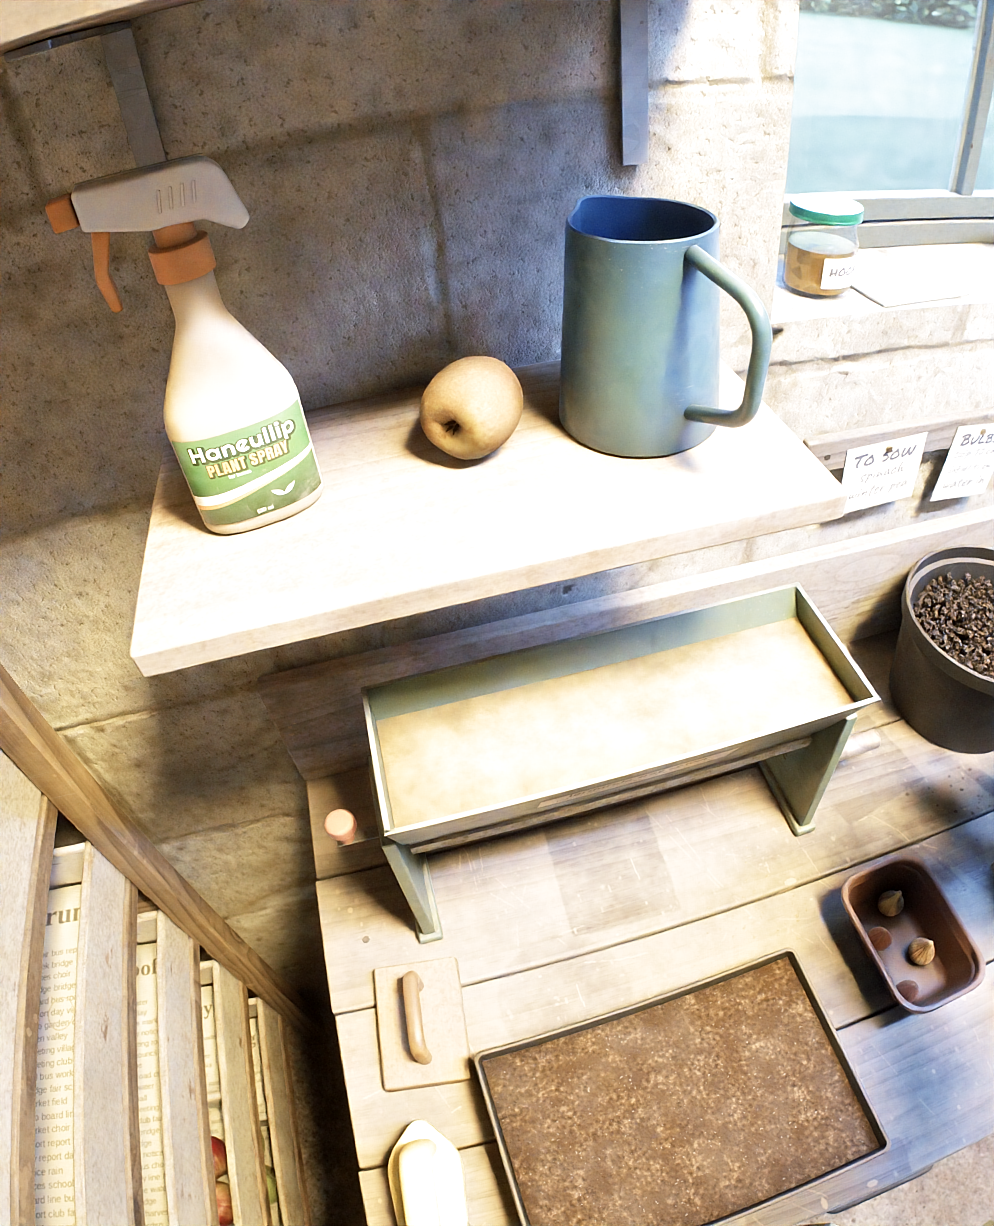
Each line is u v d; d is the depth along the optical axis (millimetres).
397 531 463
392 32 408
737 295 385
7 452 532
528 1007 679
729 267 581
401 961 718
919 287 669
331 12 390
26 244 434
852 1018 640
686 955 702
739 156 516
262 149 440
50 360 495
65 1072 697
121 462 568
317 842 817
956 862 735
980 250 760
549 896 757
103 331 493
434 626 785
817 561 825
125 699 746
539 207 515
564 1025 665
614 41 440
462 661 793
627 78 451
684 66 460
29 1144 506
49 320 475
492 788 578
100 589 646
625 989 684
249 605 427
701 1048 604
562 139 482
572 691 637
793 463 484
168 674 738
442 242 517
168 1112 778
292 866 1049
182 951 983
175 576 451
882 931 667
